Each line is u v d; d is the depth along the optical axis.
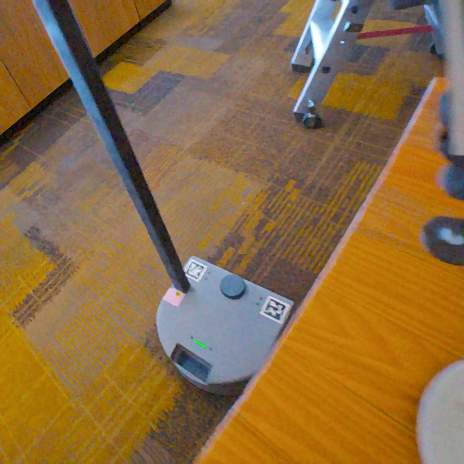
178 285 1.075
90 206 1.733
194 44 2.416
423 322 0.368
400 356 0.357
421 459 0.295
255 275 1.218
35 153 2.212
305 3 2.280
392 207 0.469
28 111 2.471
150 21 2.909
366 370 0.361
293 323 0.422
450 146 0.282
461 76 0.252
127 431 1.035
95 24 2.483
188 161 1.699
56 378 1.223
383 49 1.727
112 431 1.049
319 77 1.414
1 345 1.389
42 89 2.391
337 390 0.360
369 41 1.805
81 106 2.392
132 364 1.166
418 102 1.435
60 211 1.784
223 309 1.025
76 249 1.584
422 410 0.307
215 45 2.313
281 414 0.365
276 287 1.164
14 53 2.178
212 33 2.432
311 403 0.361
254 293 1.023
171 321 1.057
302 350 0.399
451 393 0.307
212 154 1.673
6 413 1.197
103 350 1.233
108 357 1.210
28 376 1.263
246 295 1.027
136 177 0.758
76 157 2.034
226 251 1.319
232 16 2.498
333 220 1.242
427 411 0.303
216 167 1.611
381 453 0.311
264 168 1.509
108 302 1.353
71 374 1.215
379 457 0.309
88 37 2.483
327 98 1.645
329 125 1.533
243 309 1.004
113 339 1.248
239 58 2.118
